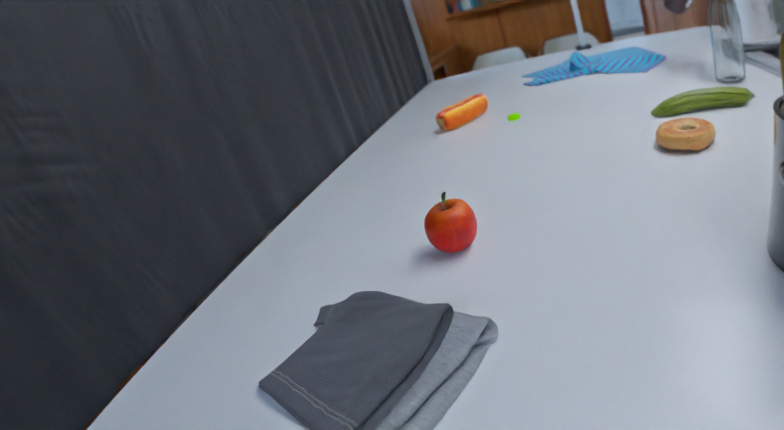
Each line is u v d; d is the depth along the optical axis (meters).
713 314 0.279
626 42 1.404
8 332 0.313
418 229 0.572
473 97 0.999
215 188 0.635
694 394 0.229
